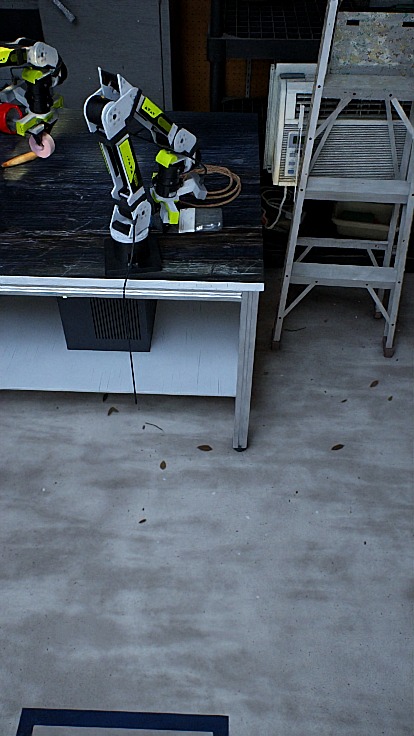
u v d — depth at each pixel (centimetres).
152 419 215.1
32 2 223.8
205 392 192.5
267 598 171.0
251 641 163.0
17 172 192.5
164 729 148.8
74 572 176.0
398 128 208.9
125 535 184.1
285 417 216.1
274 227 276.4
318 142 213.4
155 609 168.8
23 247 164.8
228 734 148.2
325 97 190.2
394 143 208.7
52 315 217.5
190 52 270.5
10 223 172.7
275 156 217.0
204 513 189.4
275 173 221.2
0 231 169.9
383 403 220.8
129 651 161.1
